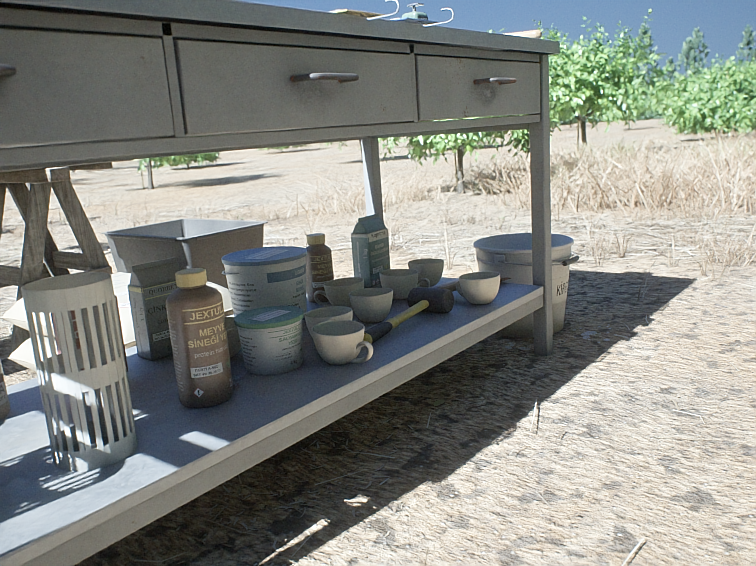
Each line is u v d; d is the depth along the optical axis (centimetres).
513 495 119.5
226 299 192.1
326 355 130.6
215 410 114.6
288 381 125.7
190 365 113.8
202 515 119.9
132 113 85.0
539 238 181.5
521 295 175.1
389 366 131.8
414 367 138.9
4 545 79.4
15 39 73.6
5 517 85.5
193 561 107.0
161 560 107.8
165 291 143.1
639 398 156.1
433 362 144.3
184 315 111.9
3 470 98.3
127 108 84.5
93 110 81.1
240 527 115.3
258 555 107.3
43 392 95.3
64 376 93.3
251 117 99.9
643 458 129.0
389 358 134.4
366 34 114.8
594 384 166.1
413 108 131.5
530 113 169.3
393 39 144.2
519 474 126.4
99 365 94.9
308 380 125.5
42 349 93.0
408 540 108.6
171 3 85.4
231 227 293.6
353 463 134.9
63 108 78.3
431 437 143.8
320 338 129.5
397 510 117.4
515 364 183.2
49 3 73.7
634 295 243.1
